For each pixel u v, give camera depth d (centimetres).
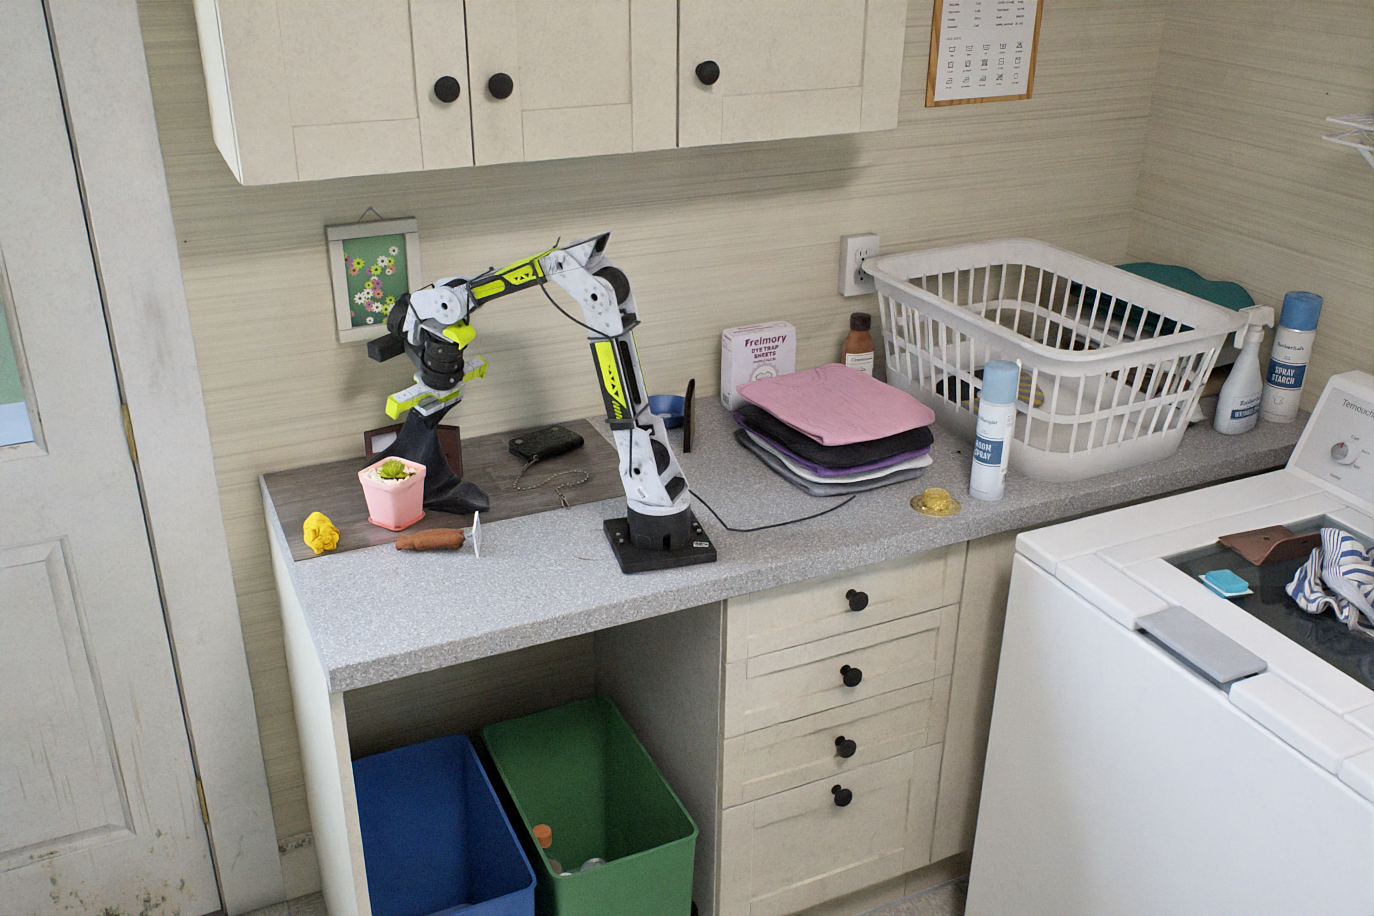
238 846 236.9
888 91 196.8
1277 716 154.1
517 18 169.1
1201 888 171.2
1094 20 247.4
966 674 219.3
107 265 187.3
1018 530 210.5
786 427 210.1
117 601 210.1
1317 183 229.1
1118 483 210.8
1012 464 215.3
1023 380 247.7
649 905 209.3
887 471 207.2
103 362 194.2
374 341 193.3
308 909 244.7
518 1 168.3
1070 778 193.2
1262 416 236.1
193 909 240.4
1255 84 237.5
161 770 225.9
